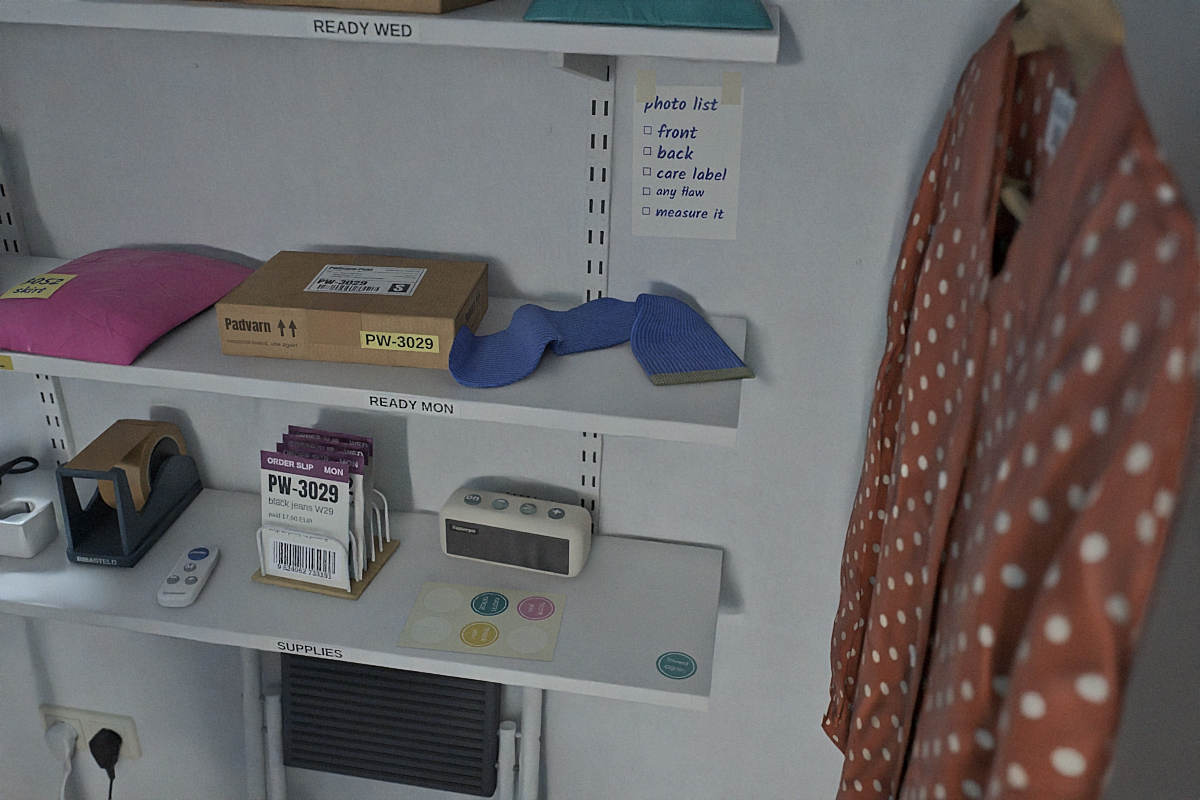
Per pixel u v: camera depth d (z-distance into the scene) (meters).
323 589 1.052
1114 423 0.309
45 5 0.748
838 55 0.915
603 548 1.145
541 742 1.350
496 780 1.319
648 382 0.880
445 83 0.985
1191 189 0.516
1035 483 0.356
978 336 0.483
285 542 1.058
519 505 1.095
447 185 1.030
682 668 0.968
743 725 1.279
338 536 1.041
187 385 0.876
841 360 1.043
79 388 1.219
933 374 0.577
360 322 0.877
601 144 0.973
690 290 1.036
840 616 0.814
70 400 1.230
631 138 0.978
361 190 1.048
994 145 0.491
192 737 1.460
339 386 0.854
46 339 0.891
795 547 1.151
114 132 1.065
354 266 0.979
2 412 1.255
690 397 0.856
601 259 1.024
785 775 1.305
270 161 1.050
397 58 0.982
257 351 0.899
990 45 0.528
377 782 1.438
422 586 1.070
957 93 0.614
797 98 0.937
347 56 0.989
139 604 1.030
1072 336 0.337
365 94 1.003
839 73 0.921
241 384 0.867
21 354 0.893
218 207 1.083
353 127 1.020
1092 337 0.324
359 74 0.995
